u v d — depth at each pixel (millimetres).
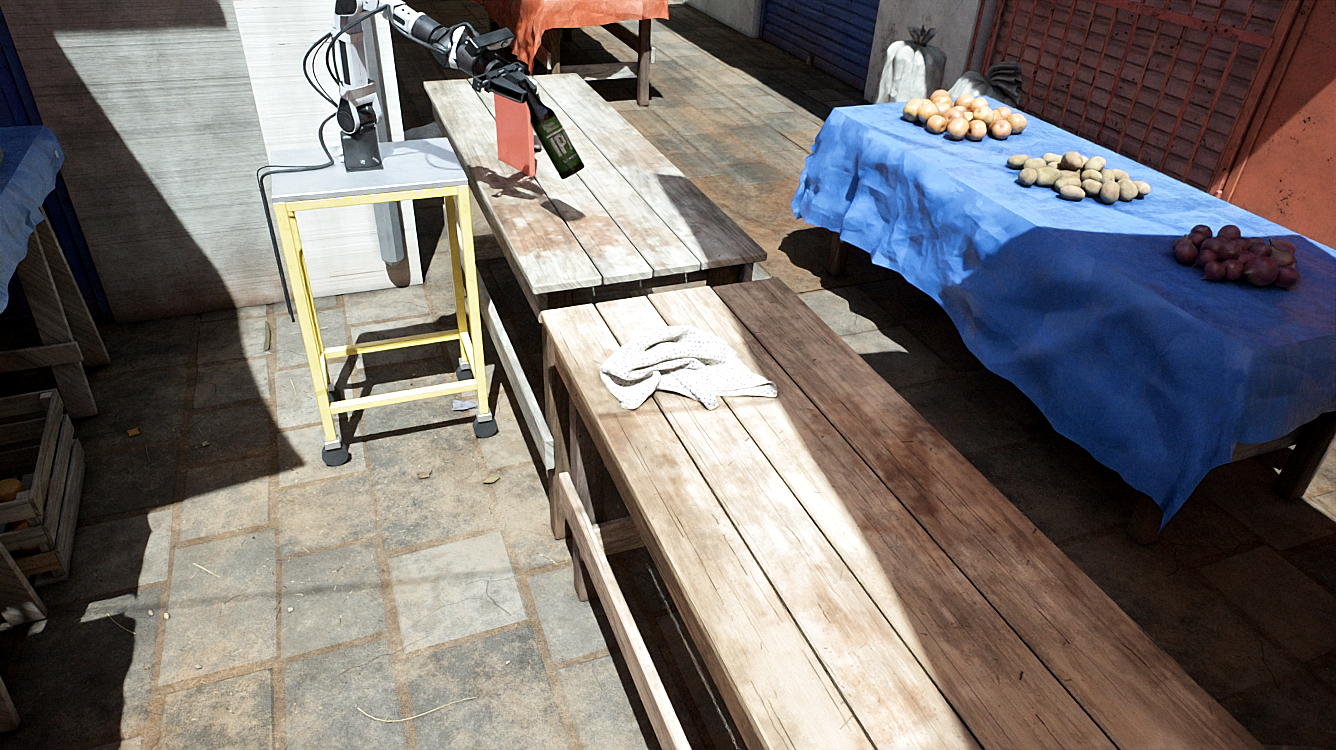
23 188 2168
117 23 2578
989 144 2988
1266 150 3383
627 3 4927
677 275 2015
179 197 2894
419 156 2260
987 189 2635
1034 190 2644
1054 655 1083
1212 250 2232
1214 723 1011
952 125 2972
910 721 995
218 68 2734
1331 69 3120
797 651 1071
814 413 1488
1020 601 1154
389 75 2927
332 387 2643
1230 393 1923
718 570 1177
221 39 2695
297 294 2151
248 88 2795
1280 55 3263
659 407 1495
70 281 2600
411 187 2109
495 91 1847
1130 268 2216
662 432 1426
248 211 2997
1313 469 2449
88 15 2543
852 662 1060
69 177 2747
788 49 6660
